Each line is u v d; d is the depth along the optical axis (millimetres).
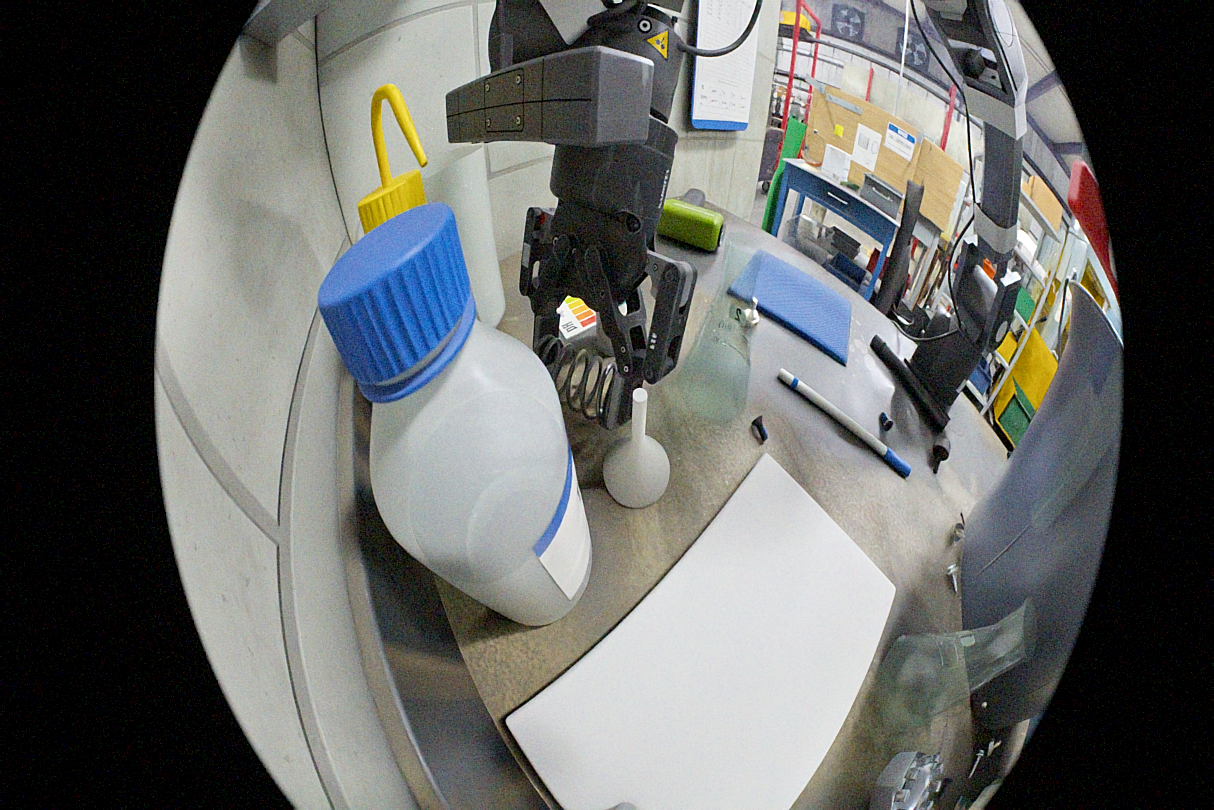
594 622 145
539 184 375
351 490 94
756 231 484
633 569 165
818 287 363
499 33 84
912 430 229
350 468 100
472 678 114
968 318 198
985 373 1298
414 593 108
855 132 1599
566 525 101
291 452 64
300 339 91
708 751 91
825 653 115
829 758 83
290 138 67
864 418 239
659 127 131
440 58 193
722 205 702
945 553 145
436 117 230
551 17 99
